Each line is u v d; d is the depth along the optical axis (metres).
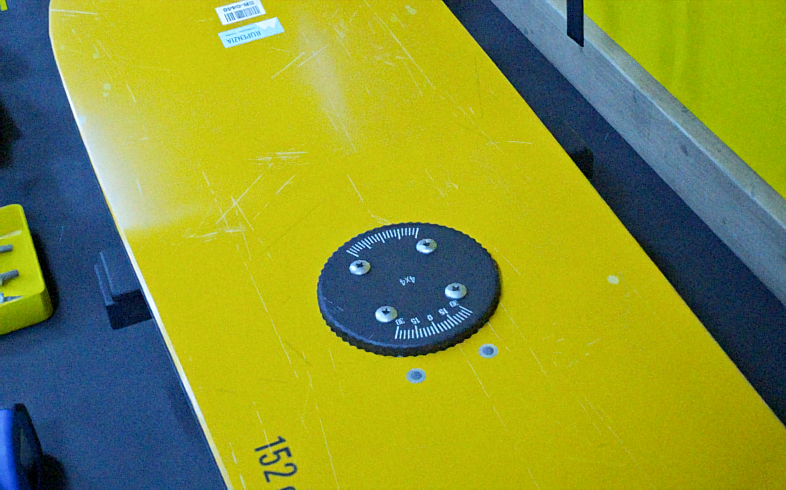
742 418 0.578
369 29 0.911
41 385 0.815
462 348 0.636
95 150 0.825
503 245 0.698
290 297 0.684
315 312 0.672
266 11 0.939
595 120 0.981
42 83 1.119
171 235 0.742
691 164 0.863
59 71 0.905
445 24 0.905
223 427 0.612
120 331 0.848
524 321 0.647
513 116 0.800
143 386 0.805
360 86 0.851
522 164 0.758
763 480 0.549
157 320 0.683
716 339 0.782
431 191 0.746
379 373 0.629
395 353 0.635
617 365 0.614
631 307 0.646
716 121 0.850
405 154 0.781
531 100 1.013
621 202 0.898
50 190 0.987
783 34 0.744
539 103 1.008
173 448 0.760
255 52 0.902
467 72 0.850
